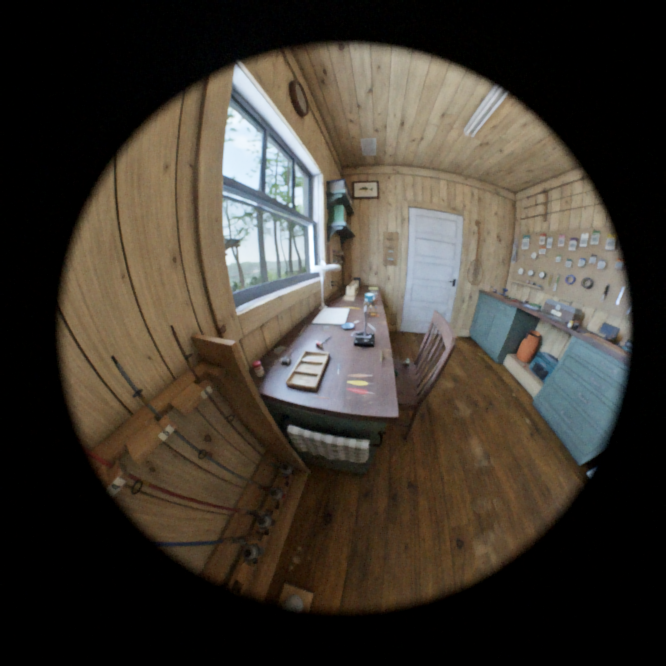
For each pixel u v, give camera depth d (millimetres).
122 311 117
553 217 598
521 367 1112
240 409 395
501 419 801
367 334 770
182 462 193
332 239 1572
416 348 2018
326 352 623
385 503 502
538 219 810
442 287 2057
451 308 2147
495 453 580
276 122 339
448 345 554
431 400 1184
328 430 449
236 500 314
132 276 128
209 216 263
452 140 671
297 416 444
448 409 1056
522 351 1172
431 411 1075
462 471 565
